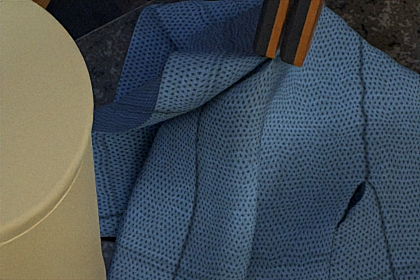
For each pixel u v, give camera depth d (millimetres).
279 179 522
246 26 498
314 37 522
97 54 558
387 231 512
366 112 521
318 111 526
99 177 534
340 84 525
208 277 499
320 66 527
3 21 299
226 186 479
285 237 510
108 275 513
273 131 523
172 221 507
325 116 525
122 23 563
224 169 476
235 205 480
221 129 468
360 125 520
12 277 318
